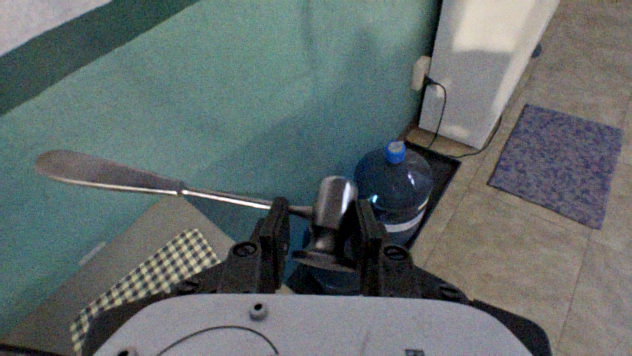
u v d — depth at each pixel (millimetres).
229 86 448
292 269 1017
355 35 669
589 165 1186
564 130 1314
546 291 949
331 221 131
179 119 405
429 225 1156
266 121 554
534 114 1396
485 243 1076
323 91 666
